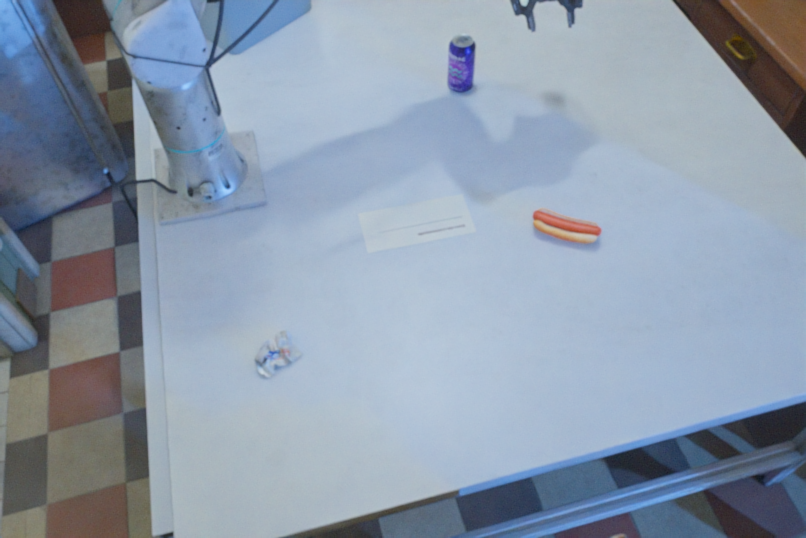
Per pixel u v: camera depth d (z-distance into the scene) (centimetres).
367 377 111.8
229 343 116.0
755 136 142.2
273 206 133.6
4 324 186.5
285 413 108.4
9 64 183.5
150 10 96.6
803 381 109.7
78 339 199.5
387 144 142.9
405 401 109.2
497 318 117.8
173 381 112.0
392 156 140.9
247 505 100.1
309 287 122.3
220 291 122.2
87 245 219.8
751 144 140.8
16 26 178.0
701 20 178.8
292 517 99.0
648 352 113.3
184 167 127.3
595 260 124.5
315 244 128.0
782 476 165.2
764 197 132.4
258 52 161.8
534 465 102.7
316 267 124.9
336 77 155.9
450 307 119.3
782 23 156.2
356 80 155.1
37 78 190.5
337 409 108.6
